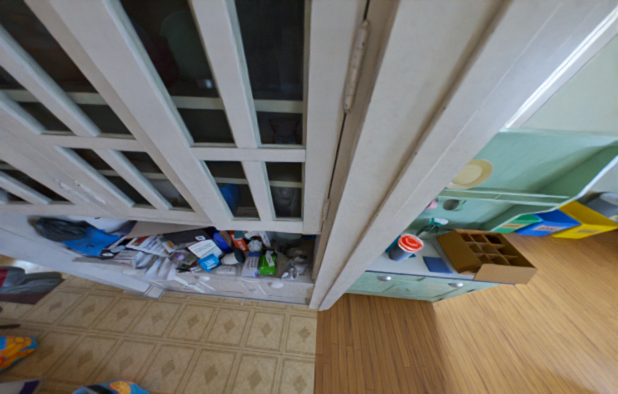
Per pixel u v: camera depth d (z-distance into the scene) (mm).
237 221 465
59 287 1593
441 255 1101
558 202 815
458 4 140
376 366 1220
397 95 193
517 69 167
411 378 1176
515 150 735
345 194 328
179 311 1462
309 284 890
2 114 292
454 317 1473
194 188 364
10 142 340
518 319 1472
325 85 216
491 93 176
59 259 911
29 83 249
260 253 984
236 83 215
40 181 426
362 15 169
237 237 847
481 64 159
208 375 1166
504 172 825
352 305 1529
